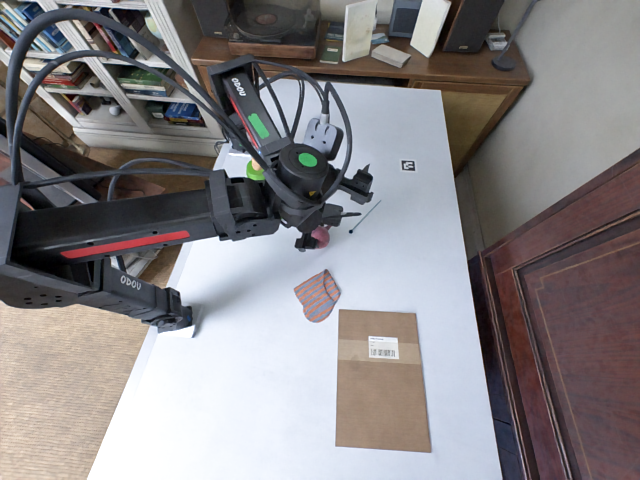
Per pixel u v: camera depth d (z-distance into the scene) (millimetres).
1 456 1183
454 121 1409
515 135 1316
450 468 521
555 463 484
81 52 196
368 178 389
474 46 1242
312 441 538
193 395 575
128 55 1384
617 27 871
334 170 386
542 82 1172
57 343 1397
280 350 617
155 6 1179
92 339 1407
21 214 252
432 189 840
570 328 478
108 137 1944
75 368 1343
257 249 738
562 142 1036
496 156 1458
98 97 1948
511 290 634
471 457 529
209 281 694
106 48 1405
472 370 601
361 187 390
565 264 499
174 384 584
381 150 919
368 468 520
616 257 413
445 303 671
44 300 292
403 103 1037
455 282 697
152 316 491
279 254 732
